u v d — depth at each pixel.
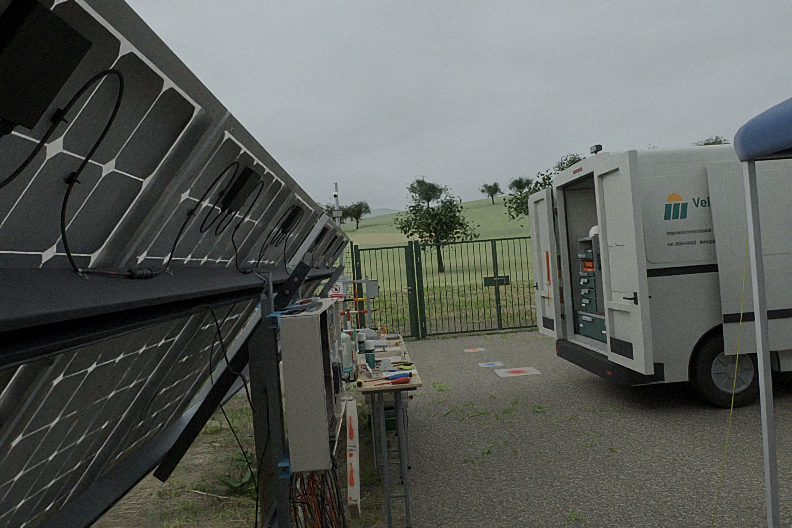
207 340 2.656
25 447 1.354
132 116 0.889
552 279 7.198
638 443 4.715
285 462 2.092
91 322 0.977
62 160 0.794
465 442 5.099
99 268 1.004
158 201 1.074
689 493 3.678
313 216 3.112
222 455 5.225
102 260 1.081
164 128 1.009
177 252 1.494
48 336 0.829
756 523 3.199
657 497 3.664
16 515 1.620
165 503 4.193
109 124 0.825
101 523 3.879
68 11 0.630
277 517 2.191
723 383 5.448
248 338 2.680
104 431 1.958
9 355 0.683
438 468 4.522
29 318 0.673
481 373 8.146
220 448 5.431
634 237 4.822
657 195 5.460
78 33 0.628
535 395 6.627
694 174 5.485
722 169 5.392
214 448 5.400
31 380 1.074
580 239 7.073
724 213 5.362
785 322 5.337
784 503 3.407
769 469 2.842
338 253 6.542
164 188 1.086
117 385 1.754
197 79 0.913
